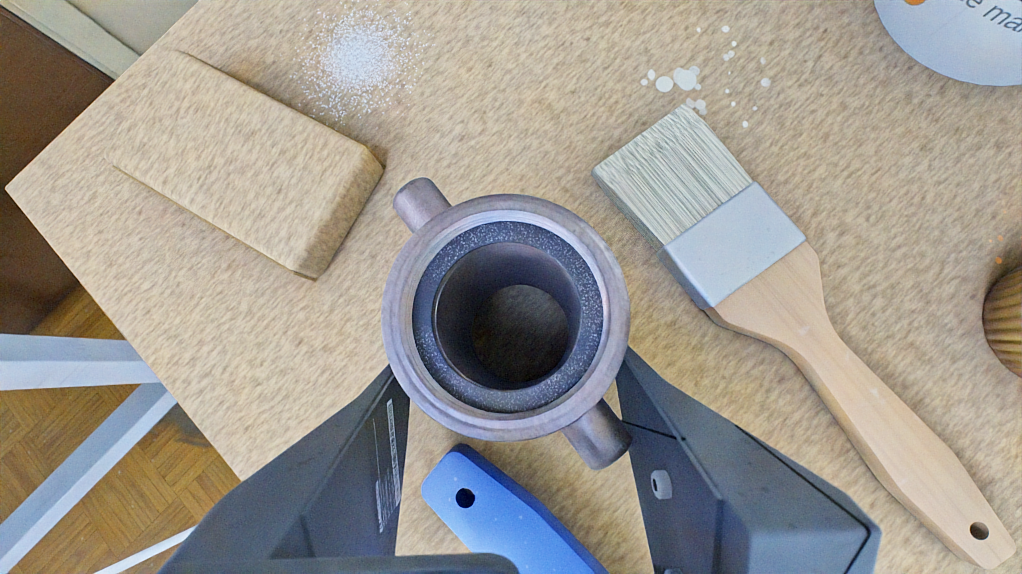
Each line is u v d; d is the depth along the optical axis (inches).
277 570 2.85
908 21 8.24
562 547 7.22
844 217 8.28
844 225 8.26
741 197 7.92
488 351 8.58
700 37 9.05
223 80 8.73
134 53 32.10
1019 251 7.90
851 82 8.62
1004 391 7.62
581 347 5.21
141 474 39.64
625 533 7.89
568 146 9.00
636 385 4.84
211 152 8.53
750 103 8.75
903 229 8.14
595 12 9.35
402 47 9.68
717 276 7.78
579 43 9.29
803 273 7.68
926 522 7.20
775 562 2.88
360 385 8.73
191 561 2.98
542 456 8.21
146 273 9.53
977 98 8.34
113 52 31.12
